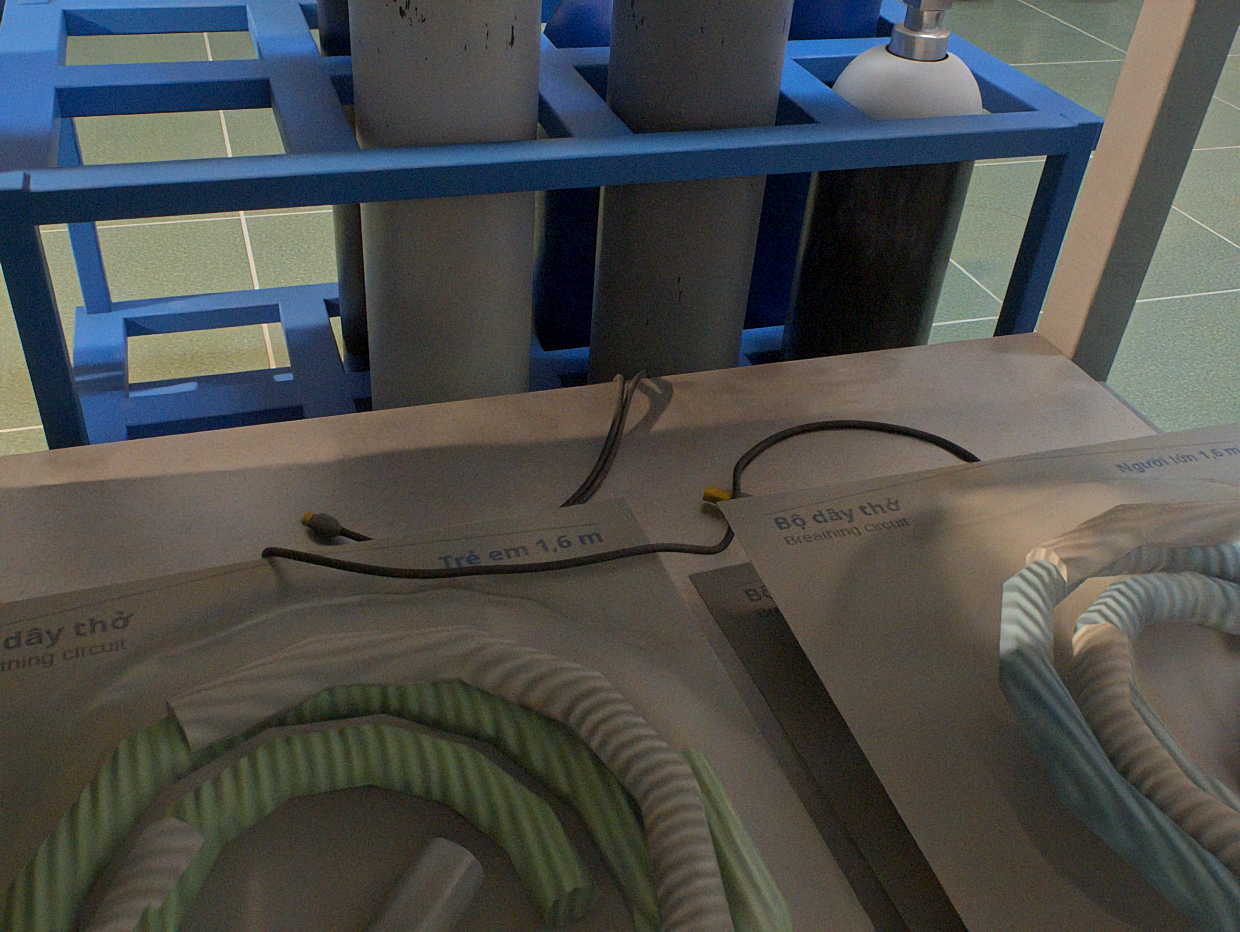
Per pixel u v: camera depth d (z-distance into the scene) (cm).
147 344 115.9
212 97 73.9
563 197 92.7
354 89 70.1
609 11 85.5
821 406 73.3
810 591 53.3
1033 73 204.3
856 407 73.4
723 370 75.9
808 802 49.0
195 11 85.6
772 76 73.2
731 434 70.2
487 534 53.8
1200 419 117.4
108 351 93.0
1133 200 73.7
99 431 84.5
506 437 68.5
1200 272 144.6
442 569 50.4
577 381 95.5
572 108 73.3
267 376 106.3
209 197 62.2
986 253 144.9
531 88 69.9
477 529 54.0
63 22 81.9
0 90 69.6
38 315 63.1
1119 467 61.9
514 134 70.0
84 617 47.9
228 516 61.2
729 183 75.6
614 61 74.1
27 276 61.7
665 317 80.7
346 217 89.0
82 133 156.6
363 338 94.5
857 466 68.4
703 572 60.0
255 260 131.3
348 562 49.4
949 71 78.6
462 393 78.6
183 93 73.3
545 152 67.3
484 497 63.9
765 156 71.1
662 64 71.1
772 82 73.5
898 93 78.1
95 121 160.2
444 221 71.1
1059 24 230.6
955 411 73.8
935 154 74.8
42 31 78.5
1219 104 197.3
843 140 72.2
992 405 74.7
